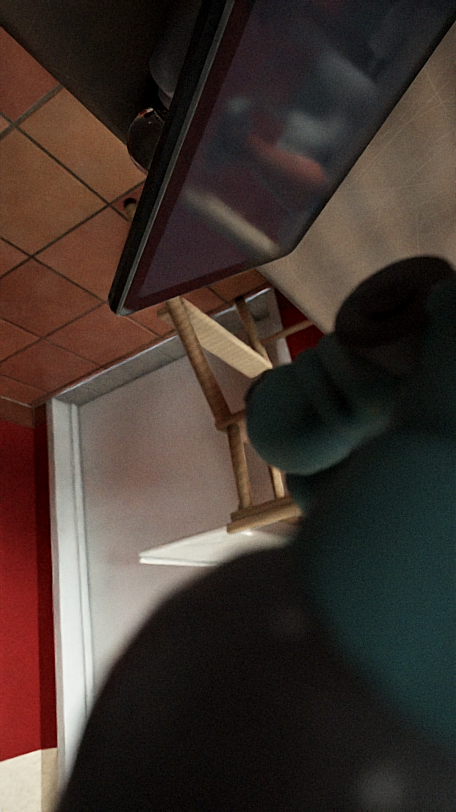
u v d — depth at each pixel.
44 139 1.022
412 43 0.177
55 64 0.181
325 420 0.051
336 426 0.051
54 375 1.805
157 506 1.704
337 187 0.239
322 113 0.179
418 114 0.223
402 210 0.274
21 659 1.590
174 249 0.197
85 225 1.232
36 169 1.078
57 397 1.946
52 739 1.531
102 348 1.706
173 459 1.722
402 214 0.276
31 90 0.935
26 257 1.292
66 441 1.927
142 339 1.697
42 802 1.491
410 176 0.254
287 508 0.845
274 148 0.180
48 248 1.278
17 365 1.712
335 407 0.050
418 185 0.260
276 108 0.161
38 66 0.901
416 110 0.221
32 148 1.035
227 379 1.698
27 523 1.780
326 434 0.051
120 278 0.198
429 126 0.230
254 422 0.054
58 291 1.423
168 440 1.754
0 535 1.676
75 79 0.187
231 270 0.246
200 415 1.714
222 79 0.137
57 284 1.398
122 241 1.298
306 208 0.238
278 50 0.140
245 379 1.662
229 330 1.735
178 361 1.825
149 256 0.190
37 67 0.902
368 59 0.169
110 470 1.850
